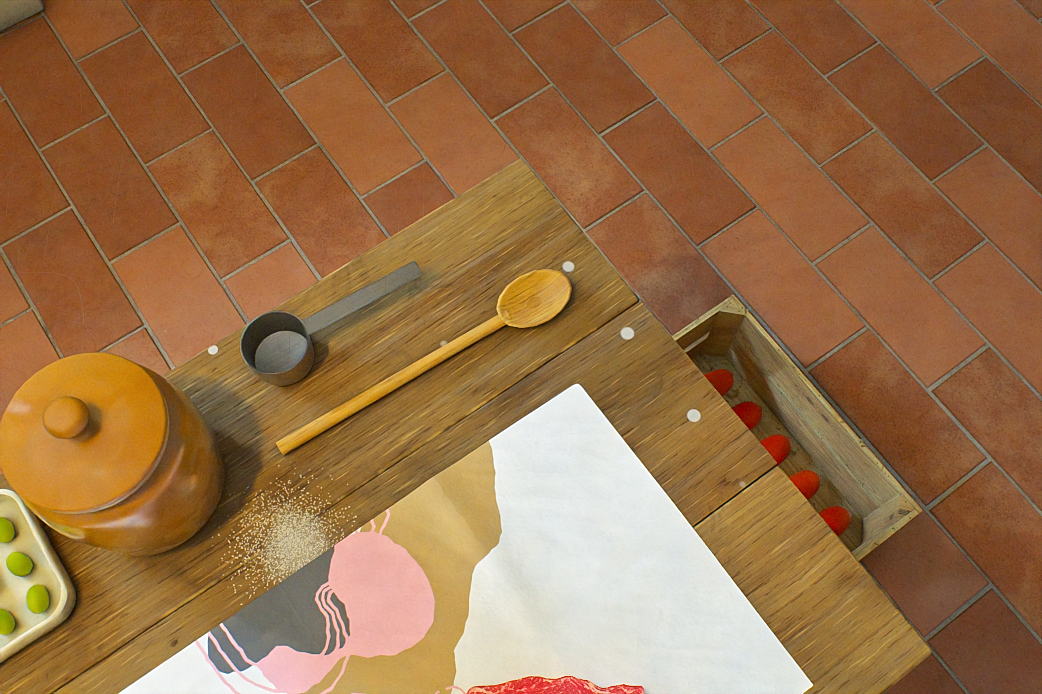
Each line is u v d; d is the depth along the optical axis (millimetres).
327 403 774
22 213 1756
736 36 1902
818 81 1861
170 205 1766
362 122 1829
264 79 1866
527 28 1909
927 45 1892
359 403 763
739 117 1830
